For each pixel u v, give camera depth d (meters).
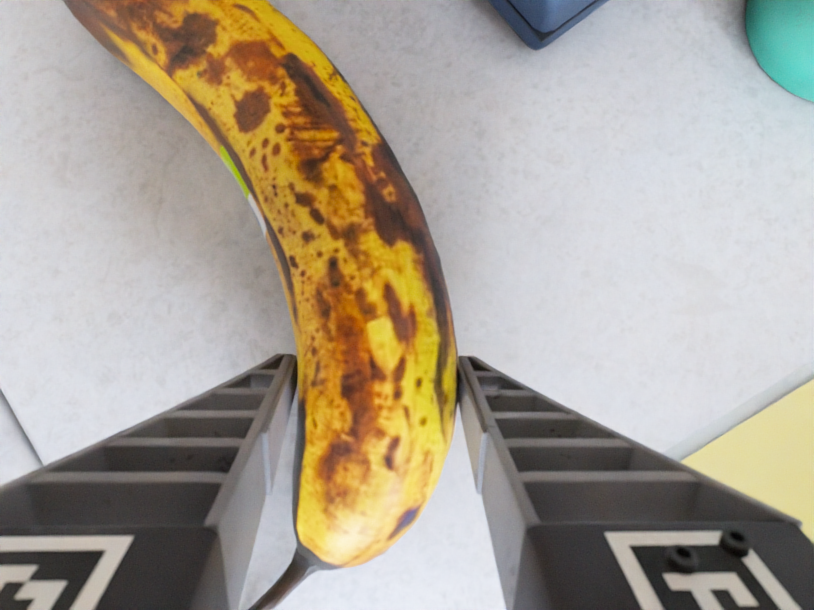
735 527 0.074
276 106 0.117
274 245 0.120
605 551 0.069
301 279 0.115
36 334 0.146
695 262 0.149
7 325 0.146
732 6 0.160
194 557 0.066
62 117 0.154
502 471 0.087
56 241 0.149
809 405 0.142
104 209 0.151
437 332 0.115
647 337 0.146
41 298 0.147
